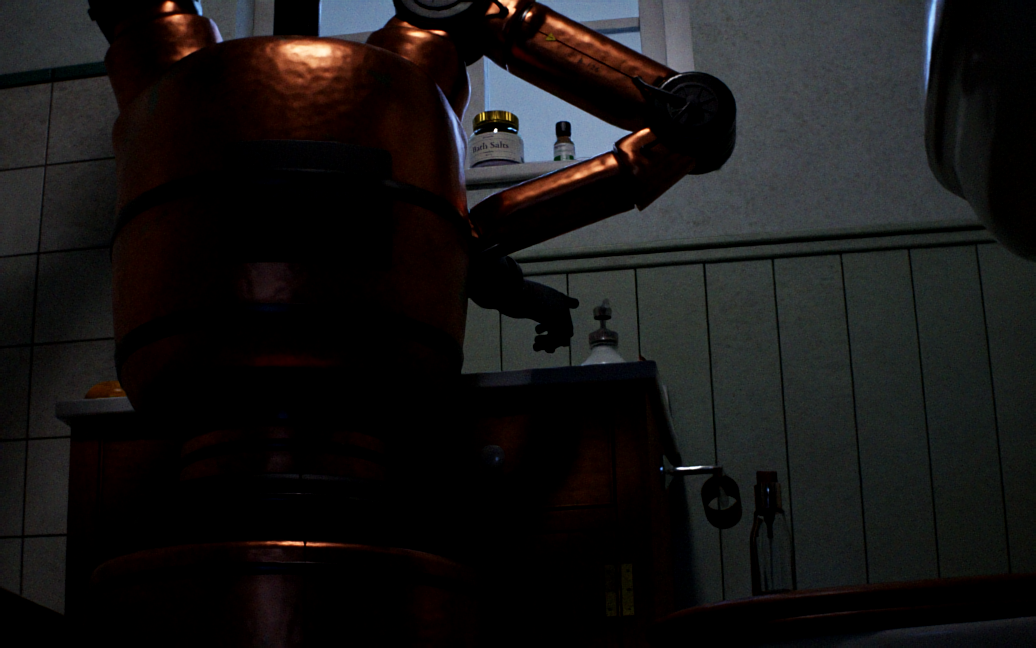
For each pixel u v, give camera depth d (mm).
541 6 2070
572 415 2167
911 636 1682
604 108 2031
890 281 2526
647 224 2627
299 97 1801
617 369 2153
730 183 2626
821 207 2592
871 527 2421
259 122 1786
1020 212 1395
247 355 1737
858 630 1740
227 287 1738
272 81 1807
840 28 2677
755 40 2693
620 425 2151
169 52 1961
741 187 2622
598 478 2137
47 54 2893
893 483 2435
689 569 2444
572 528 2121
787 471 2466
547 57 2043
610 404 2164
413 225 1804
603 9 2932
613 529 2121
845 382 2491
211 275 1744
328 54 1835
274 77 1809
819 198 2597
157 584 1663
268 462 1765
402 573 1681
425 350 1802
